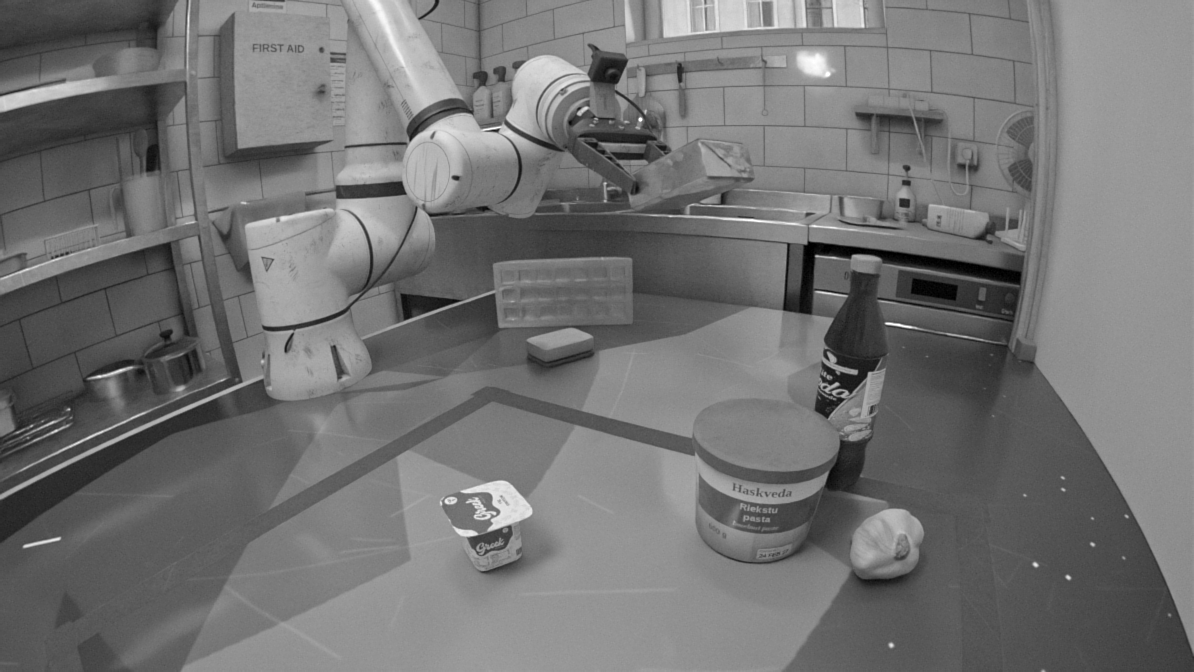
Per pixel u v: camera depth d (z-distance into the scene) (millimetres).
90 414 823
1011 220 1190
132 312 1063
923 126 1265
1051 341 638
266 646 277
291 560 368
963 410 573
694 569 367
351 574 360
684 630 310
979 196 1240
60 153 751
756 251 1131
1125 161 359
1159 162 278
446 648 297
